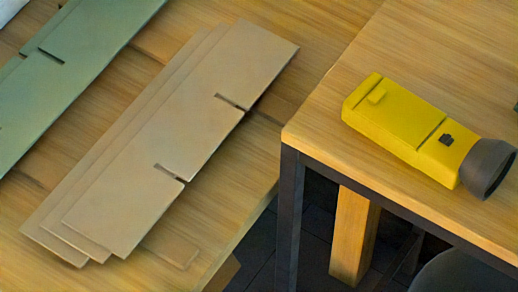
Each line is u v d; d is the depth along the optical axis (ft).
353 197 5.154
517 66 3.065
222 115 3.374
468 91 3.018
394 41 3.110
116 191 3.227
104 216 3.182
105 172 3.262
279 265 3.557
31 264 3.171
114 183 3.242
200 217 3.257
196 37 3.570
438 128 2.857
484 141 2.764
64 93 3.432
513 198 2.836
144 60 3.568
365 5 3.696
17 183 3.317
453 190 2.848
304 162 3.014
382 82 2.934
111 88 3.508
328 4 3.698
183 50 3.541
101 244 3.134
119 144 3.331
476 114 2.977
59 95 3.428
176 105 3.393
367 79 2.941
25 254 3.189
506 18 3.157
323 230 6.016
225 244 3.210
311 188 5.983
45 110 3.397
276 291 3.716
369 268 5.893
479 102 2.998
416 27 3.138
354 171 2.890
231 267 5.540
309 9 3.686
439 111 2.884
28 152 3.346
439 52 3.090
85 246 3.144
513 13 3.167
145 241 3.184
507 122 2.963
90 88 3.508
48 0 3.704
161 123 3.357
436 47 3.099
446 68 3.060
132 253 3.192
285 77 3.533
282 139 2.978
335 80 3.036
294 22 3.655
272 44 3.522
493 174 2.711
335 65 3.064
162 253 3.163
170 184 3.241
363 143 2.925
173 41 3.611
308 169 5.855
